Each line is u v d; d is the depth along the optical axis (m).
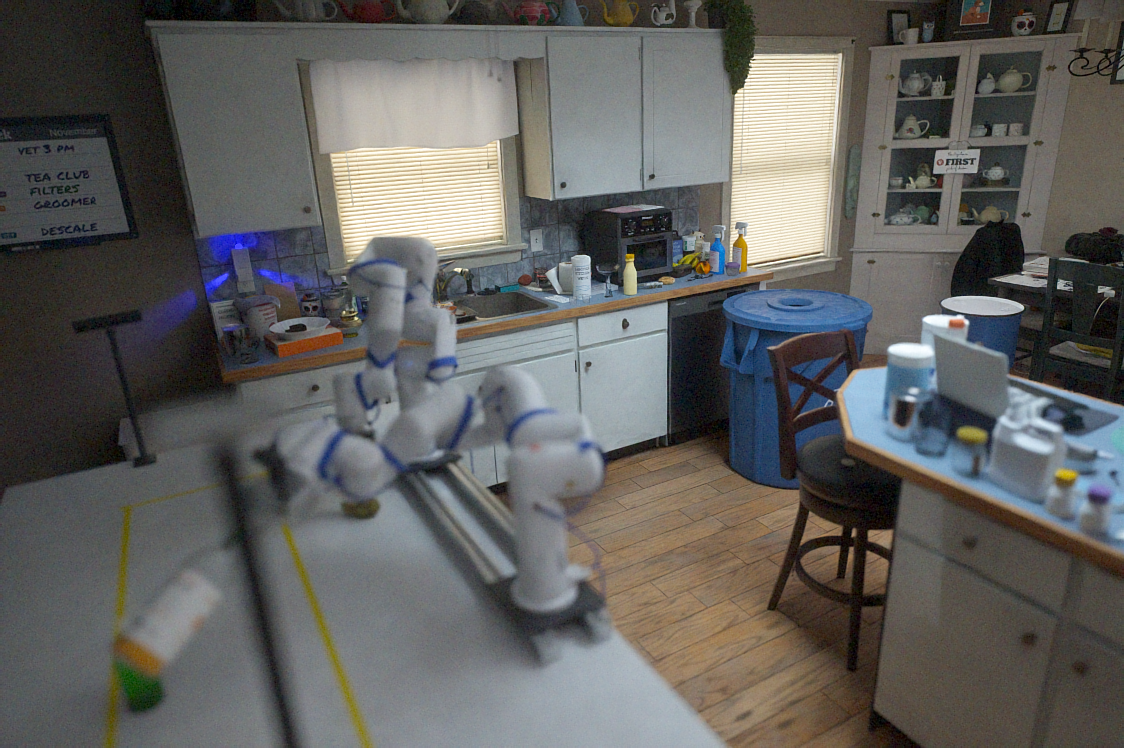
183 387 3.282
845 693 2.306
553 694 1.234
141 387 3.199
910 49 4.656
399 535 1.731
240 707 1.238
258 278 3.300
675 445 4.061
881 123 4.846
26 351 2.958
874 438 1.946
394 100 3.309
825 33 4.507
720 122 3.914
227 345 2.888
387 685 1.271
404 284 1.815
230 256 3.219
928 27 4.611
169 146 3.002
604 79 3.514
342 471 1.347
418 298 1.909
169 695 1.272
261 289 3.319
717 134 3.926
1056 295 3.885
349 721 1.198
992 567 1.677
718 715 2.246
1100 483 1.671
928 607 1.858
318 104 3.154
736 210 4.573
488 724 1.179
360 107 3.249
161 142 2.985
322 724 1.195
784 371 2.427
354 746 1.150
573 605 1.382
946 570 1.788
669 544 3.140
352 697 1.248
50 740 1.189
